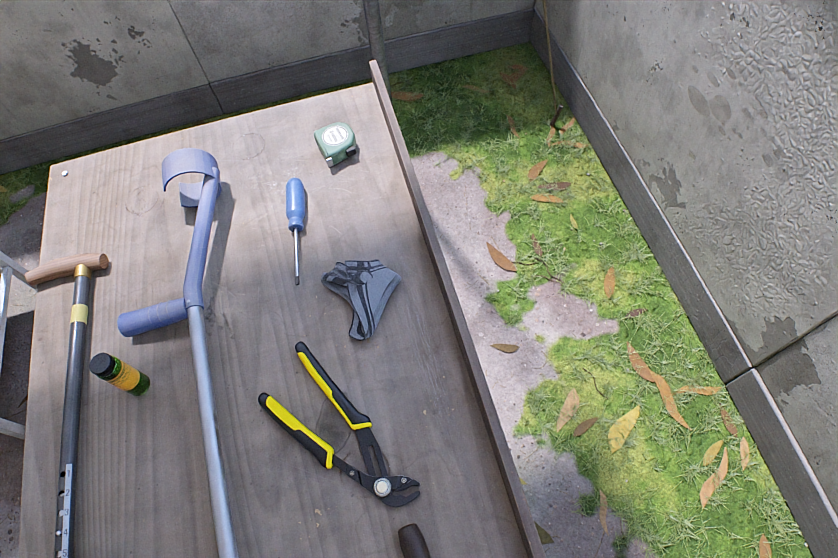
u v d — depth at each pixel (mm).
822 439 1153
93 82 1838
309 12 1842
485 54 2164
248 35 1855
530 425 1468
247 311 793
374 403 715
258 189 902
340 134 903
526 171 1886
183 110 2046
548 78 2096
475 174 1894
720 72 1176
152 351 772
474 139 1972
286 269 823
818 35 901
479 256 1734
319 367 725
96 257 824
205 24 1775
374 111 970
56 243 879
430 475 666
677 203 1487
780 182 1089
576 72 1882
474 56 2188
